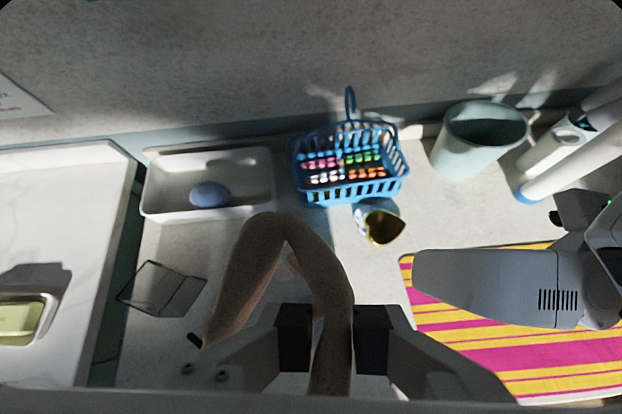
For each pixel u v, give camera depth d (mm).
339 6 350
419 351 64
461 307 168
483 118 513
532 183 486
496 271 158
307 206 528
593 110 464
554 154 489
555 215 210
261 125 552
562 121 518
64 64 393
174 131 546
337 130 573
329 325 90
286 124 556
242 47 391
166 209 559
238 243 134
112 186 562
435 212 526
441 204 533
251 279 125
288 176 584
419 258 205
